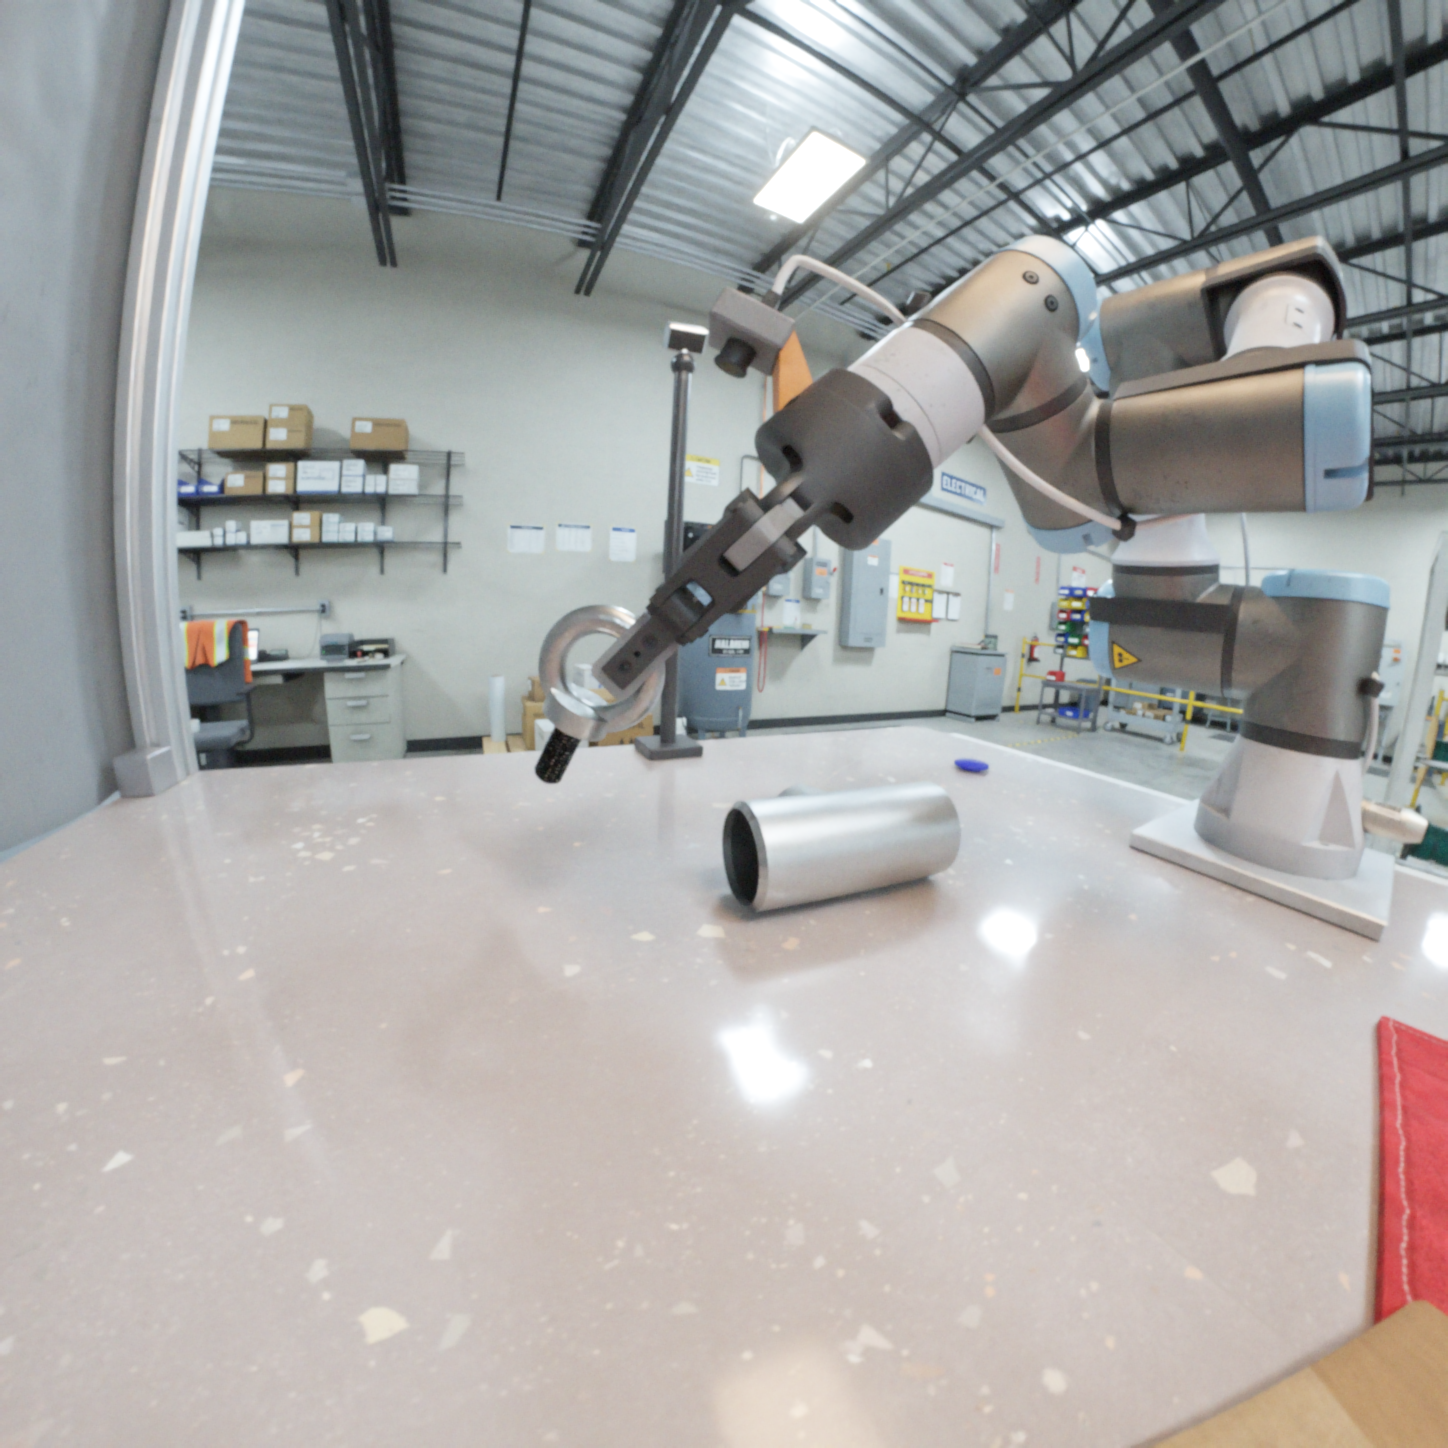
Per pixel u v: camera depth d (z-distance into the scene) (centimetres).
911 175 216.9
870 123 211.2
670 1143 12.8
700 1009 18.8
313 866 25.9
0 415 17.6
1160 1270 7.8
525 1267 8.7
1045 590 683.4
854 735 70.0
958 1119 13.4
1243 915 23.3
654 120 176.0
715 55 171.5
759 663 463.8
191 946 17.0
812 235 301.7
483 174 247.1
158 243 25.0
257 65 138.0
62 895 17.6
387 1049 14.6
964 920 25.3
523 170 248.8
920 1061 16.0
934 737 71.0
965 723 582.5
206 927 18.5
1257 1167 9.7
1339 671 23.3
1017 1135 12.6
